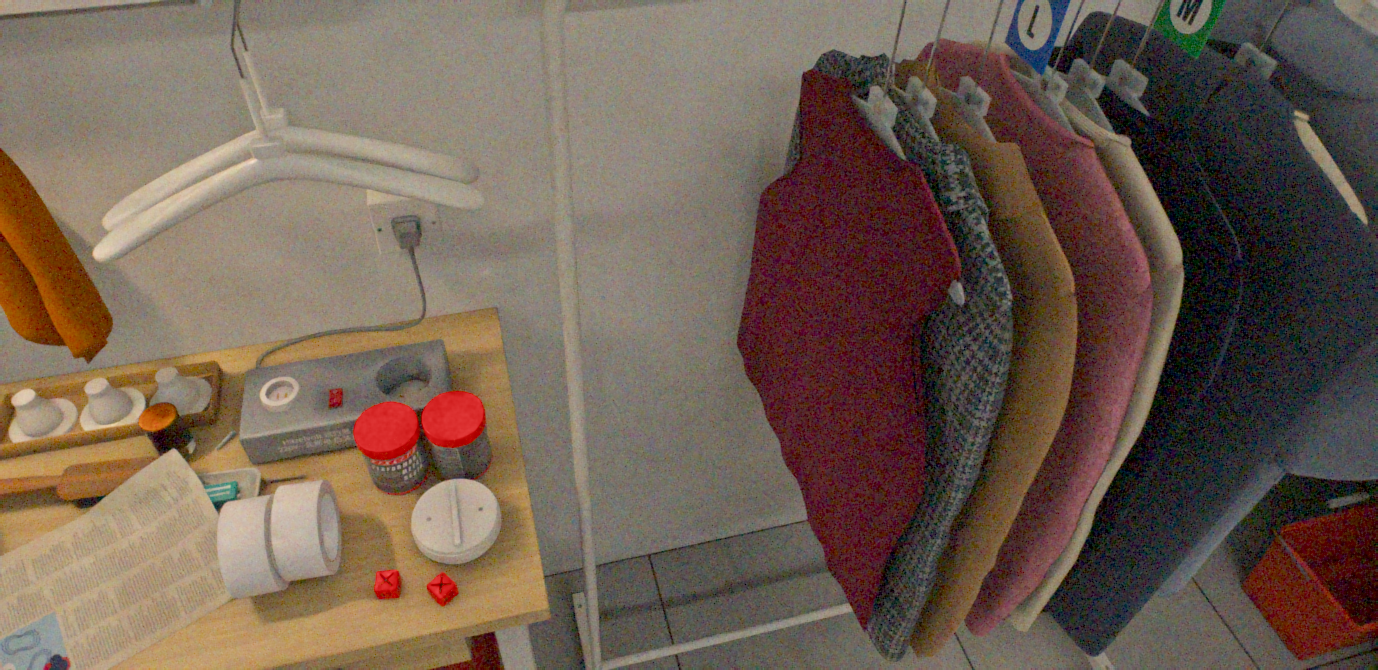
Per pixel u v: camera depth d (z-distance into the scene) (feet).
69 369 3.884
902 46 3.780
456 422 3.370
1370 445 3.068
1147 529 3.651
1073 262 2.746
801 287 3.487
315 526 3.017
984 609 3.576
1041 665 5.913
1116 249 2.549
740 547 6.496
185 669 2.973
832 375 3.311
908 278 2.600
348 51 3.178
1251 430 3.070
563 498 5.625
